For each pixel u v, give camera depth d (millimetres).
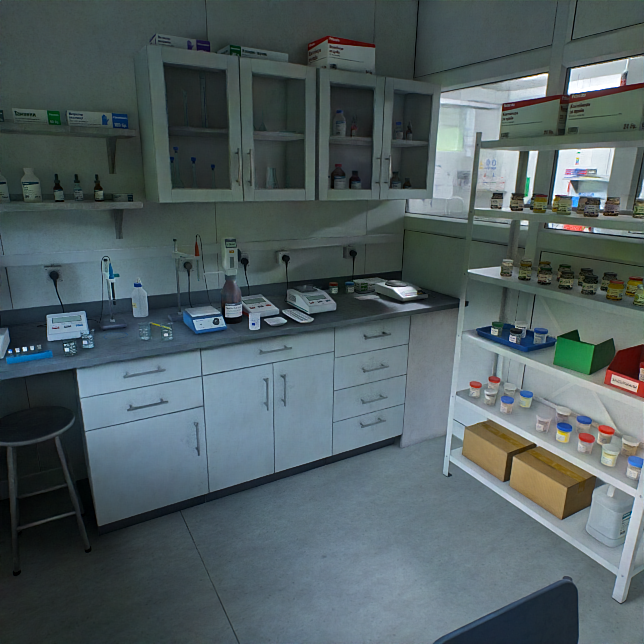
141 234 2504
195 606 1889
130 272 2525
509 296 2614
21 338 2131
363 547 2203
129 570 2055
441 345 2948
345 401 2683
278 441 2528
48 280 2302
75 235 2357
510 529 2331
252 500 2509
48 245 2311
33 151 2189
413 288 2932
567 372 2010
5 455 2452
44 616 1837
